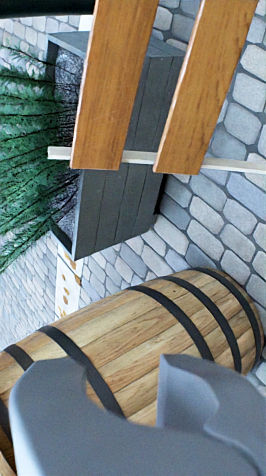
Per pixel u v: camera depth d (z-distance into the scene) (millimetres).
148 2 393
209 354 1228
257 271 1386
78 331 1187
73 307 2843
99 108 485
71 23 1772
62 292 2915
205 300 1347
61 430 95
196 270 1542
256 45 1085
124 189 1475
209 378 131
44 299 3315
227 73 474
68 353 1105
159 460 84
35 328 3841
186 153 559
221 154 1348
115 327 1196
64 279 2789
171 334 1209
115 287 2250
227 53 453
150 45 1244
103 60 438
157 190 1610
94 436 94
